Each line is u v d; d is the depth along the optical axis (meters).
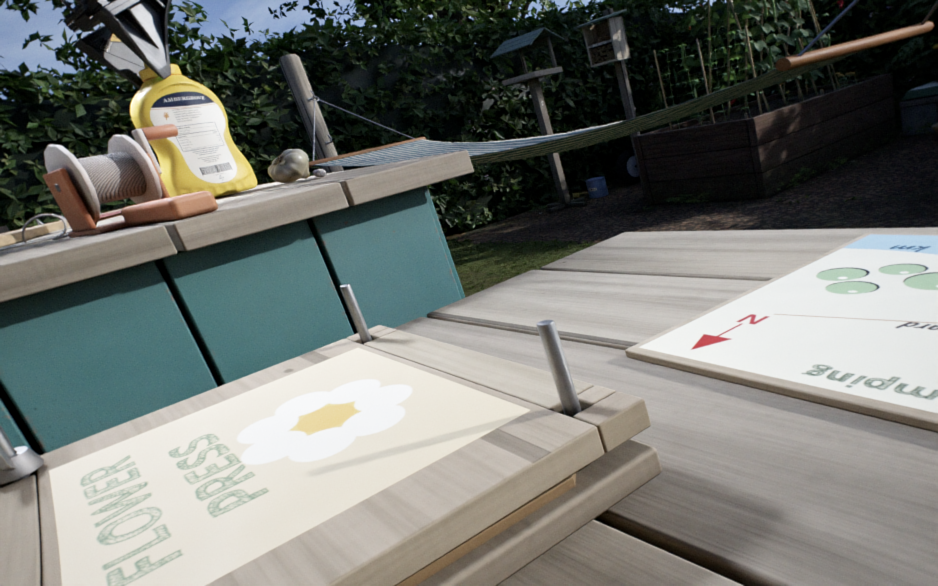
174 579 0.165
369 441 0.215
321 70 4.312
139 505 0.208
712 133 3.865
